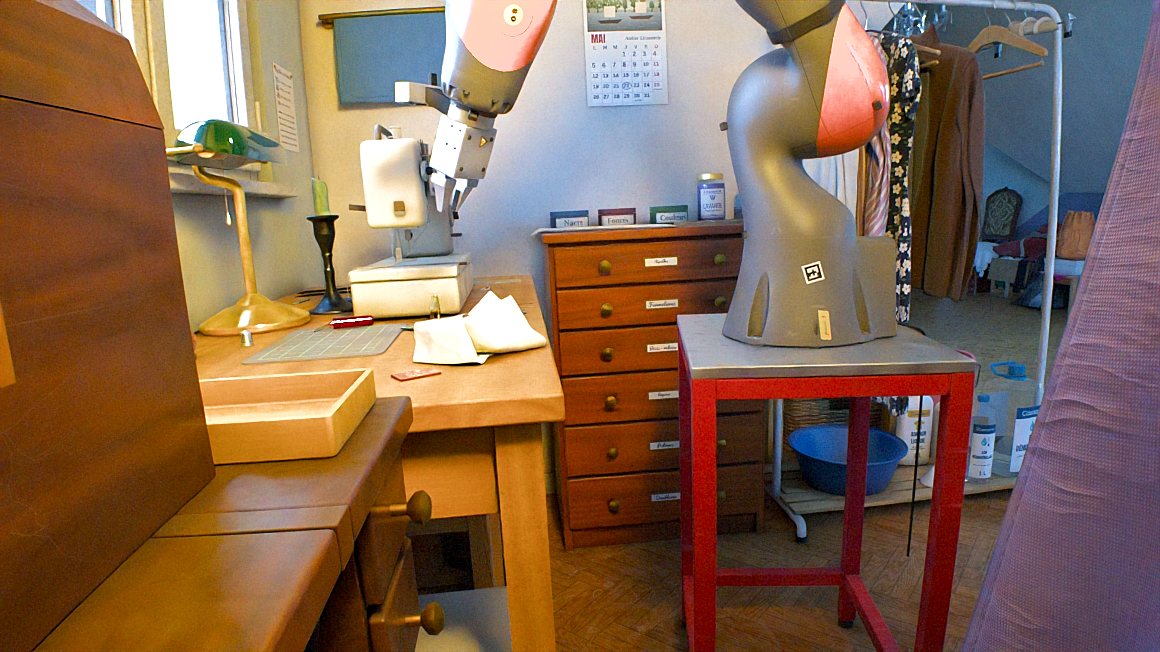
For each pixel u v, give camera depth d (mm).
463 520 1083
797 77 900
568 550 1775
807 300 953
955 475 864
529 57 792
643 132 1940
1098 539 191
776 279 973
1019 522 221
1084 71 4049
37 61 240
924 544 1690
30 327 229
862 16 1925
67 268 253
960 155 1561
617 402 1683
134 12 955
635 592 1566
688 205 1996
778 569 1384
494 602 976
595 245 1613
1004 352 3677
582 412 1679
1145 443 171
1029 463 219
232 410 501
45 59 246
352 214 1911
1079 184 5042
